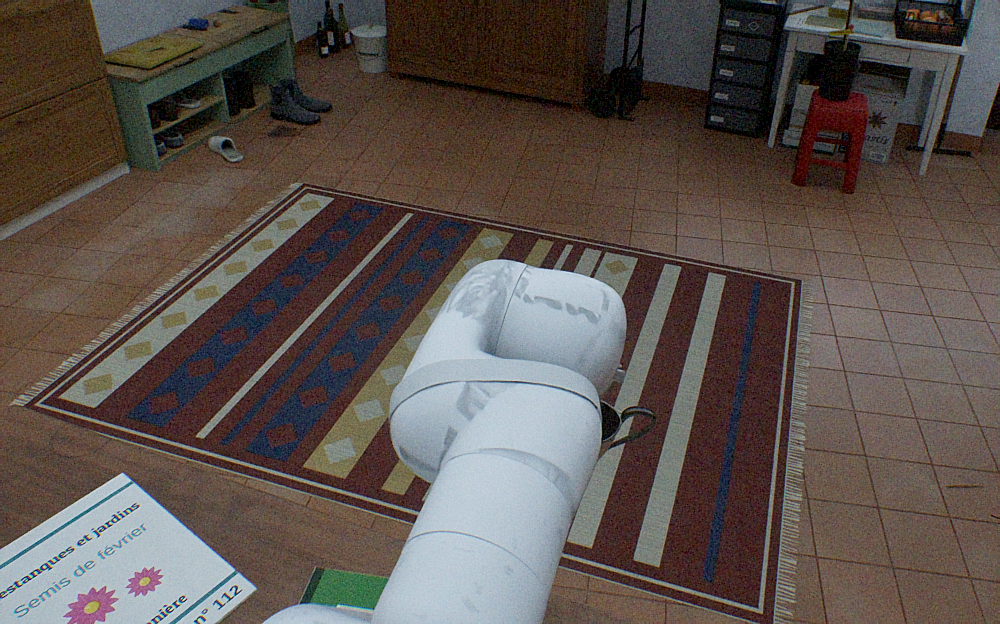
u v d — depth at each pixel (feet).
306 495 7.572
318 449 8.045
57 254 10.735
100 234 11.195
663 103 16.184
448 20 15.653
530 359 1.763
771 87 15.426
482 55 15.745
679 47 15.844
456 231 11.671
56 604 3.053
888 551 7.342
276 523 3.428
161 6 13.770
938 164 14.340
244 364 9.057
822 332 10.052
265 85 15.694
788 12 14.040
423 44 16.082
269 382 8.828
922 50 13.026
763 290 10.754
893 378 9.371
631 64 16.336
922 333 10.127
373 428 8.320
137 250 10.903
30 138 10.965
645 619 6.658
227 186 12.509
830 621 6.717
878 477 8.080
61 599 3.072
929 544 7.419
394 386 8.865
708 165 13.896
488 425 1.487
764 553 7.243
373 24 17.916
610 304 1.784
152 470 3.638
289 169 13.077
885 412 8.882
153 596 3.100
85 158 11.861
